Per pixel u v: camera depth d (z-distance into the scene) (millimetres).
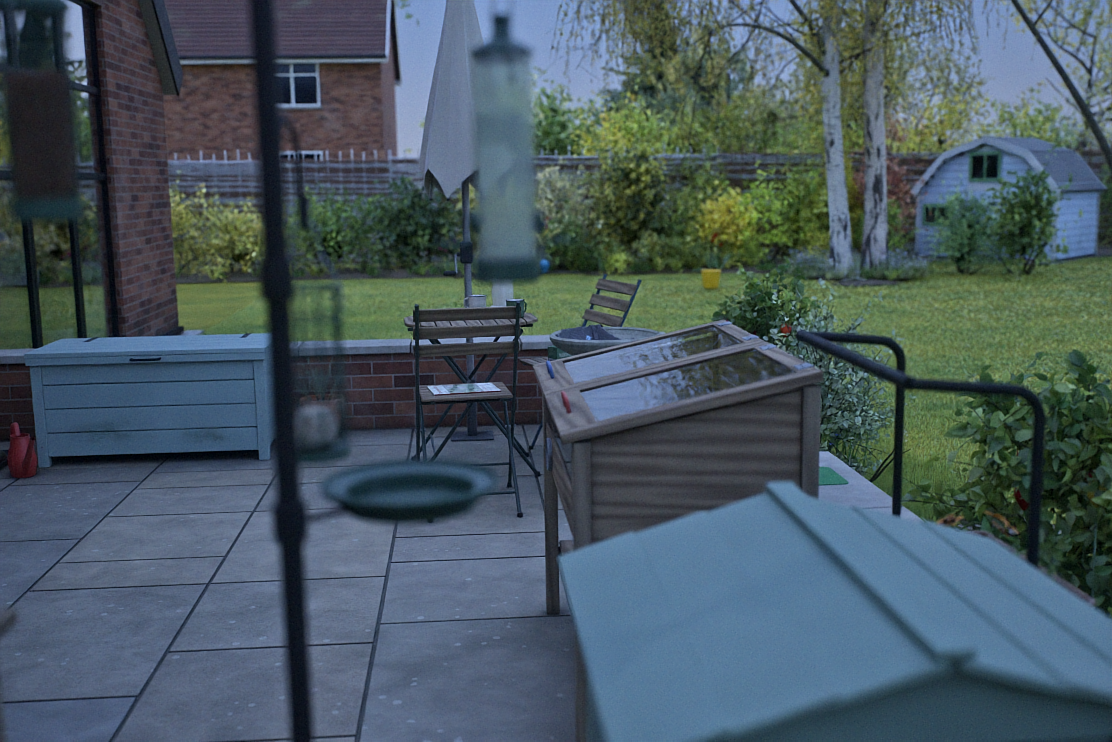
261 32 1142
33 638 3584
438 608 3783
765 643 1356
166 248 11133
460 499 1265
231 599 3893
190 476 5549
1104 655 1357
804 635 1356
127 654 3450
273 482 5414
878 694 1201
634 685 1347
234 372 5783
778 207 19253
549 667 3309
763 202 18774
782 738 1231
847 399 5296
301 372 6461
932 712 1240
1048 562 2939
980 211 16534
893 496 2605
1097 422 3077
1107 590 3092
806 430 2683
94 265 9618
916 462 5946
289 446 1211
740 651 1357
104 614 3776
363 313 13209
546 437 3614
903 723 1239
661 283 16355
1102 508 2966
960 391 1925
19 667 3369
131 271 9926
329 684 3221
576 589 1694
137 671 3328
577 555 1832
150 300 10506
